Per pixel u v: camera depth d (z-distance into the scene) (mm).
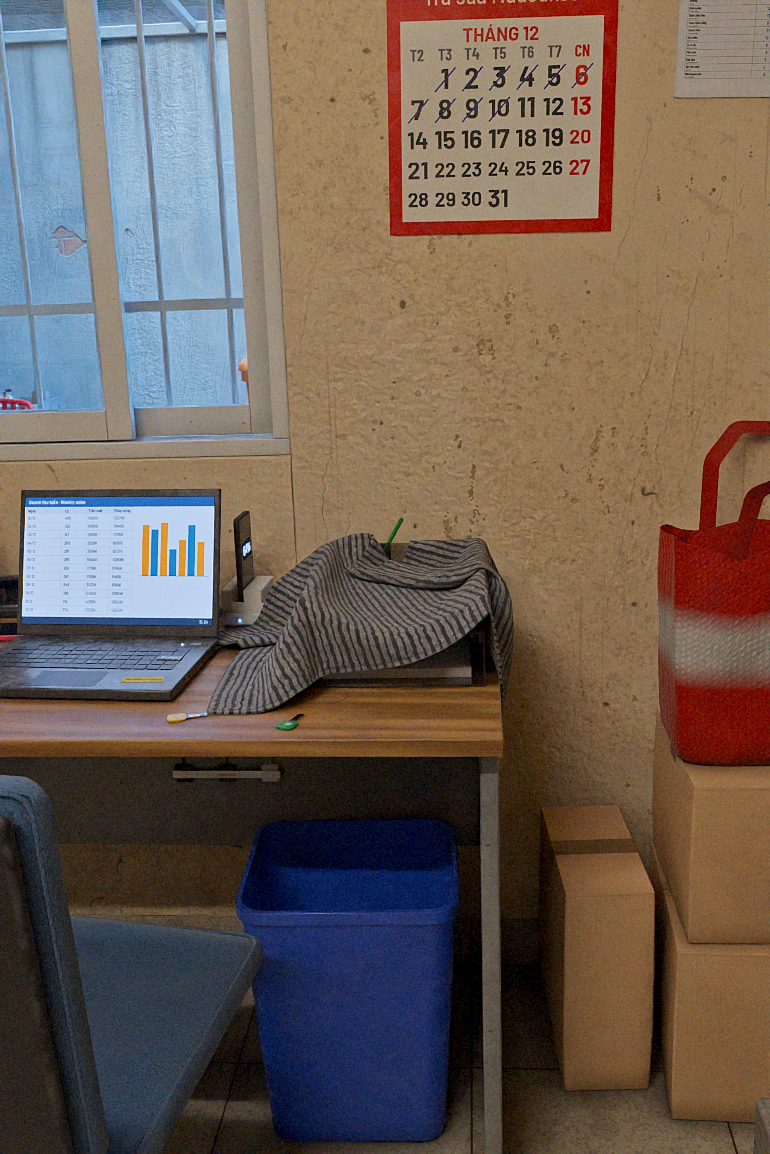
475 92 1815
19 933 983
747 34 1766
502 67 1803
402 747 1407
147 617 1775
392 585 1774
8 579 1954
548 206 1851
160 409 2038
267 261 1918
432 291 1901
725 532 1817
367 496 1997
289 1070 1731
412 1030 1700
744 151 1811
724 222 1840
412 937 1650
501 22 1787
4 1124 1066
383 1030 1702
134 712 1521
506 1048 1974
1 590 2001
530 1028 2023
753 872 1698
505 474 1970
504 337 1911
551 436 1948
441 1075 1739
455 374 1933
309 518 2015
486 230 1867
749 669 1685
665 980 1843
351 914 1636
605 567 1999
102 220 1926
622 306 1885
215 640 1753
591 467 1956
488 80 1809
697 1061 1762
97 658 1683
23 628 1805
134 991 1407
